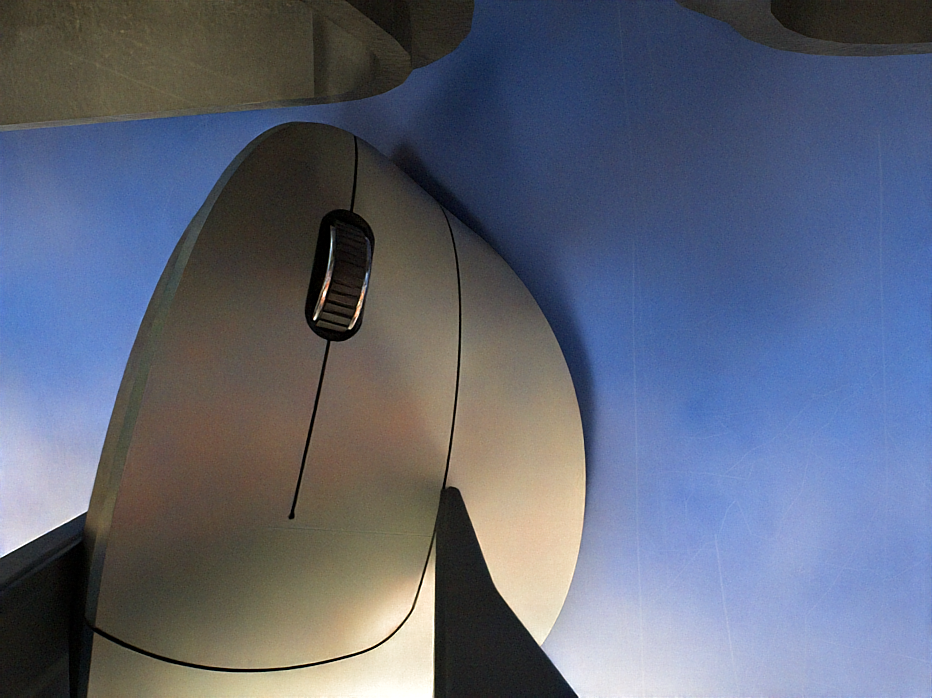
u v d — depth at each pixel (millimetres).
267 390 79
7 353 171
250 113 132
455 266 100
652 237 108
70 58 115
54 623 70
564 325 115
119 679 67
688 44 101
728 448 108
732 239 103
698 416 109
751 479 108
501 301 104
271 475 78
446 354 95
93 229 153
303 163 87
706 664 115
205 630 74
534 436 105
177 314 73
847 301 99
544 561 110
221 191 79
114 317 155
